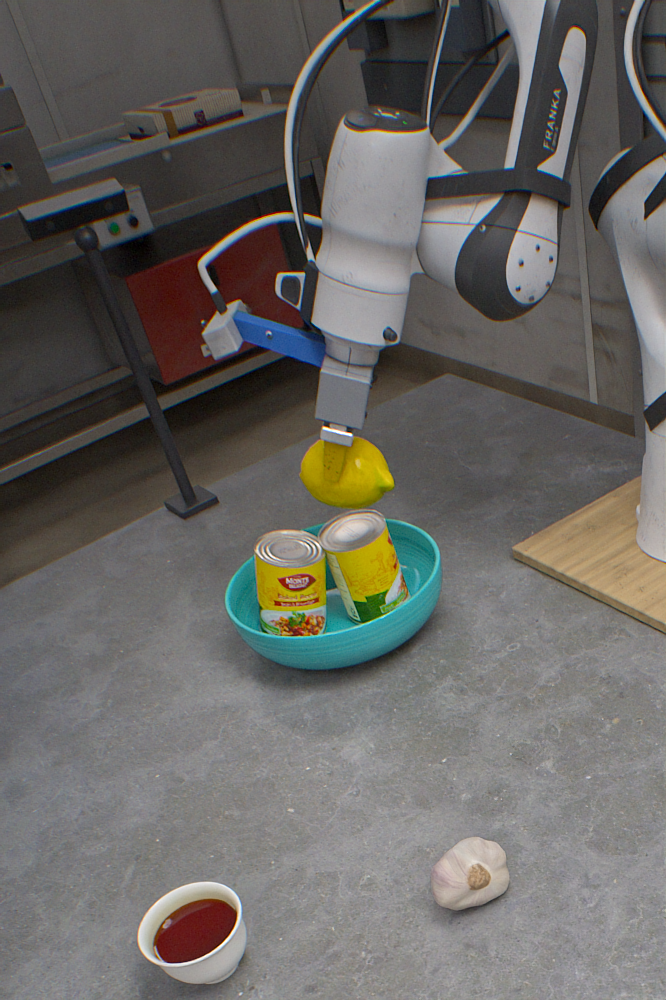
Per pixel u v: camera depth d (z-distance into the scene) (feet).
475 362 10.613
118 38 9.575
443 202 2.674
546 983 2.485
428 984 2.526
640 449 4.319
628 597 3.471
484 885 2.593
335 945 2.646
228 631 3.729
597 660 3.331
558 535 3.807
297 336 2.864
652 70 6.767
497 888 2.625
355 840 2.899
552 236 2.683
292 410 11.385
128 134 9.725
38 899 2.897
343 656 3.268
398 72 8.684
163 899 2.572
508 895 2.690
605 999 2.433
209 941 2.522
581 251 8.539
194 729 3.348
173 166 9.055
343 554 3.318
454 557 3.883
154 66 9.927
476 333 10.300
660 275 2.951
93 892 2.888
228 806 3.065
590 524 3.835
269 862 2.881
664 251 2.792
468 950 2.583
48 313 10.551
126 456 11.134
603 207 2.951
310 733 3.254
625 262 2.984
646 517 3.582
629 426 9.442
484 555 3.866
